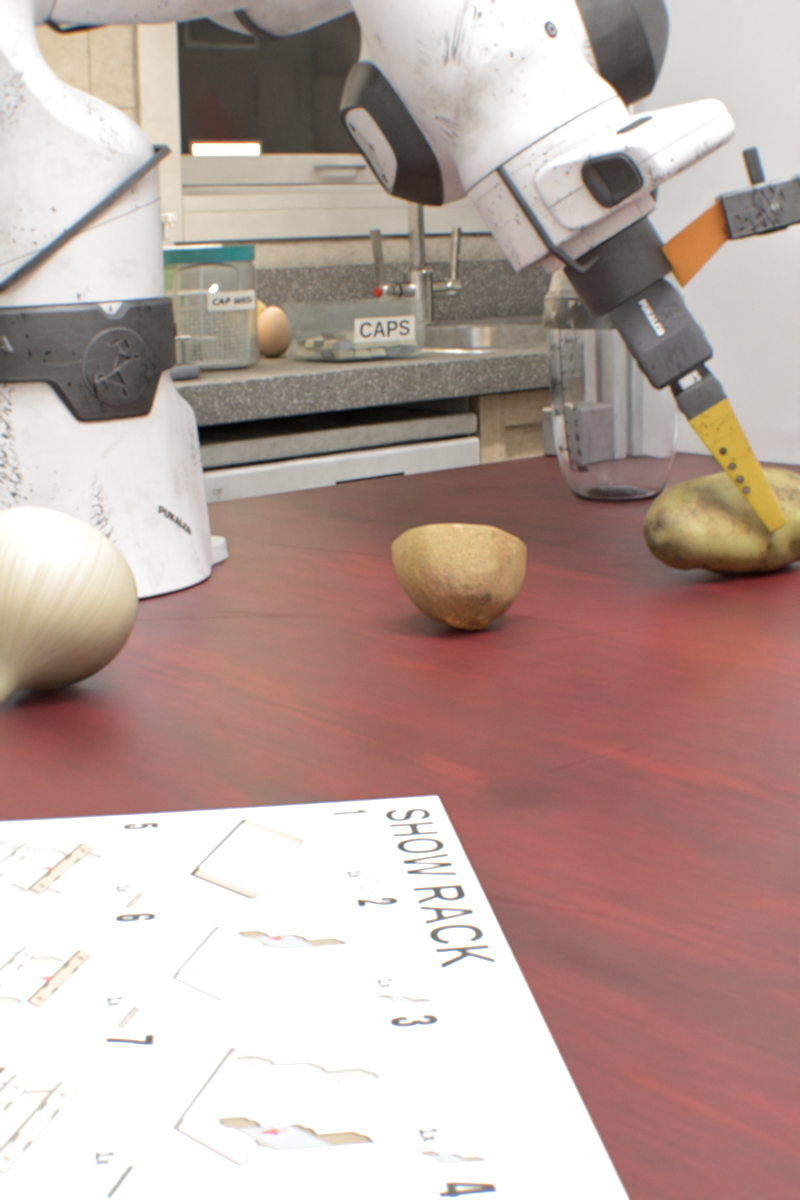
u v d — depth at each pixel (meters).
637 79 0.899
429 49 0.791
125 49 2.160
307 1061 0.352
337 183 2.627
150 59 2.185
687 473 1.196
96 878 0.460
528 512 1.048
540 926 0.422
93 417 0.811
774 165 1.195
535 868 0.461
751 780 0.528
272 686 0.659
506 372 1.813
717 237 0.816
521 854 0.472
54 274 0.797
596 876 0.454
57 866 0.470
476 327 2.392
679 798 0.514
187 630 0.759
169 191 2.233
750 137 1.207
